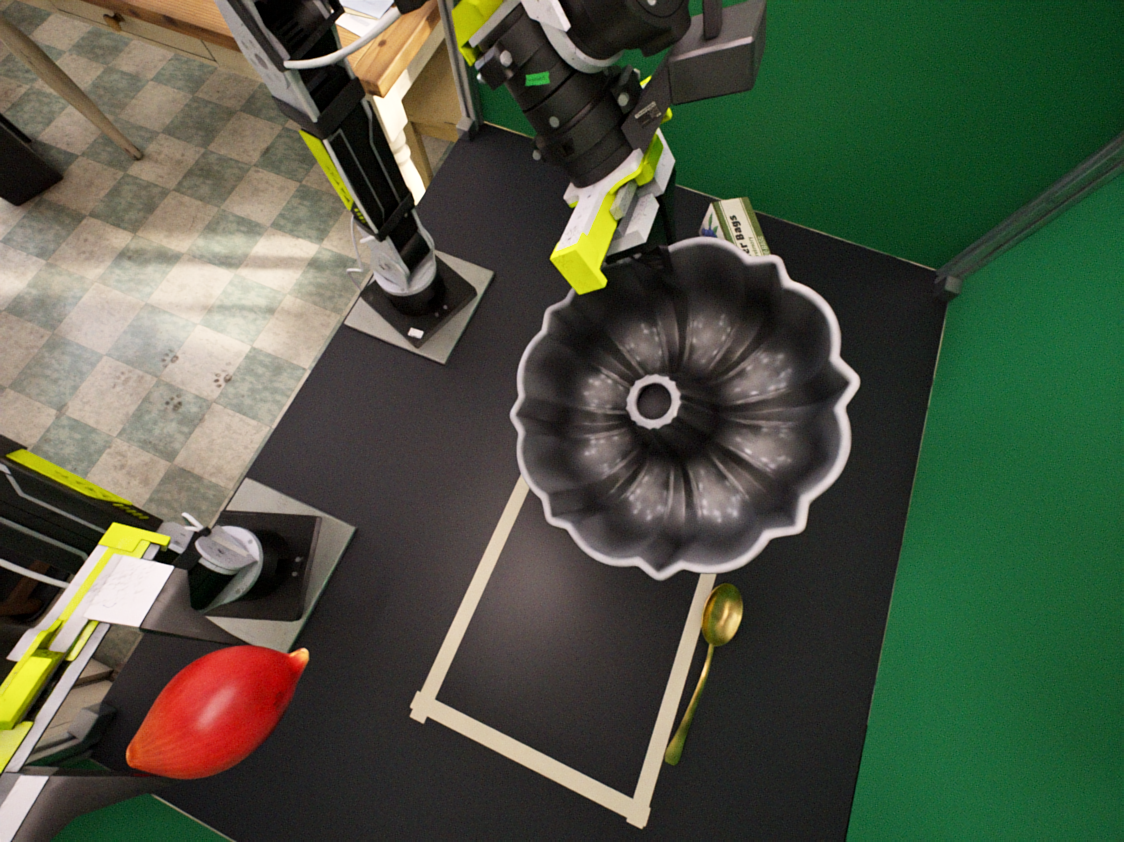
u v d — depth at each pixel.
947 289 0.739
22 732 0.237
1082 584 0.409
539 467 0.402
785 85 0.619
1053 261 0.583
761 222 0.810
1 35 1.355
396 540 0.647
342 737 0.575
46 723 0.246
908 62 0.545
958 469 0.599
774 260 0.308
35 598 1.310
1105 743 0.351
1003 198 0.638
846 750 0.571
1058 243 0.586
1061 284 0.557
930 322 0.750
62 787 0.233
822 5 0.530
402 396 0.712
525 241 0.798
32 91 1.904
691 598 0.624
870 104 0.600
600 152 0.274
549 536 0.649
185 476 1.420
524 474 0.386
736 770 0.565
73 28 2.016
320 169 1.780
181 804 0.555
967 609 0.508
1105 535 0.406
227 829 0.547
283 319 1.584
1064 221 0.591
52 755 0.518
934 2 0.491
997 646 0.460
